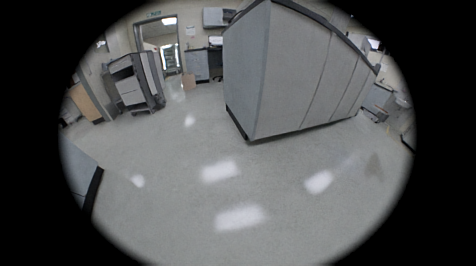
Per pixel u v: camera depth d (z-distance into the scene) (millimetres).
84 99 643
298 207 405
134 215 299
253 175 577
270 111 519
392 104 1029
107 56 640
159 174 539
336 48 288
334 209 348
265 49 272
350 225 238
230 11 1189
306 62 345
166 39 3169
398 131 988
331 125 995
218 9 1039
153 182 489
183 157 658
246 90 512
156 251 180
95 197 274
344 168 555
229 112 1047
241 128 801
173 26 2283
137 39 1107
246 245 269
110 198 319
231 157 676
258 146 751
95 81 591
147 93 945
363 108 1666
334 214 324
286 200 447
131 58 542
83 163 266
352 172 515
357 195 369
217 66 2392
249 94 494
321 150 709
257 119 521
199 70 1866
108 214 236
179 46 1677
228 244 272
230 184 533
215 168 609
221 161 650
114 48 702
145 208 352
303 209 391
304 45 277
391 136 868
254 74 389
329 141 788
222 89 1738
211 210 411
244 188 515
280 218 371
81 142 638
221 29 1619
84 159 282
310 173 564
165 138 791
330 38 241
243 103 601
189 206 415
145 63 679
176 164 611
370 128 1020
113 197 333
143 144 724
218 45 1821
